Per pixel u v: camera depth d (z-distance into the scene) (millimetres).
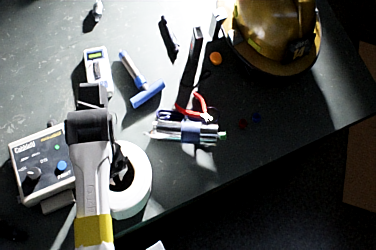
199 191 1039
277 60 1067
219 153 1080
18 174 962
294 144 1109
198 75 1156
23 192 948
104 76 1096
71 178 970
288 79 1178
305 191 1952
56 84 1105
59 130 1009
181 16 1220
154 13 1215
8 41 1137
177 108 1085
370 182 1989
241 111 1129
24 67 1114
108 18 1194
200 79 1148
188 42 1191
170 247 1804
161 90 1128
